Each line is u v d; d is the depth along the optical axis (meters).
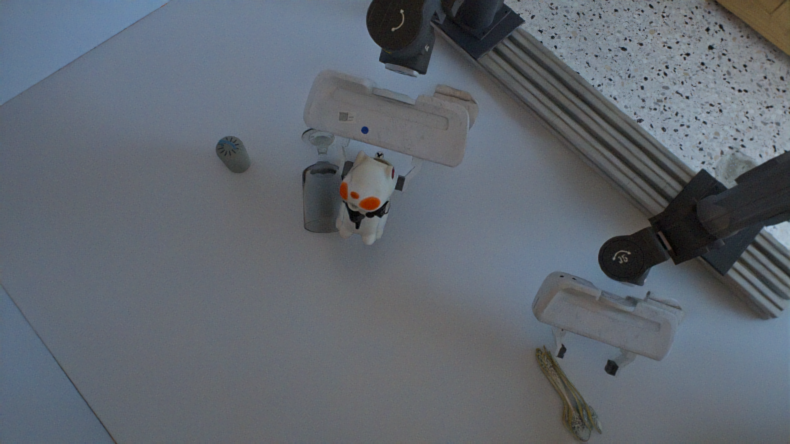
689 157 1.845
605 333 0.655
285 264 0.753
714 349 0.747
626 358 0.672
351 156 0.820
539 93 0.846
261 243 0.761
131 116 0.821
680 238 0.593
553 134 0.853
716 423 0.711
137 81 0.843
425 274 0.760
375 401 0.695
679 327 0.755
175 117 0.825
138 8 0.867
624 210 0.815
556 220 0.802
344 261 0.760
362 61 0.883
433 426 0.688
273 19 0.902
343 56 0.884
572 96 0.848
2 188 0.767
